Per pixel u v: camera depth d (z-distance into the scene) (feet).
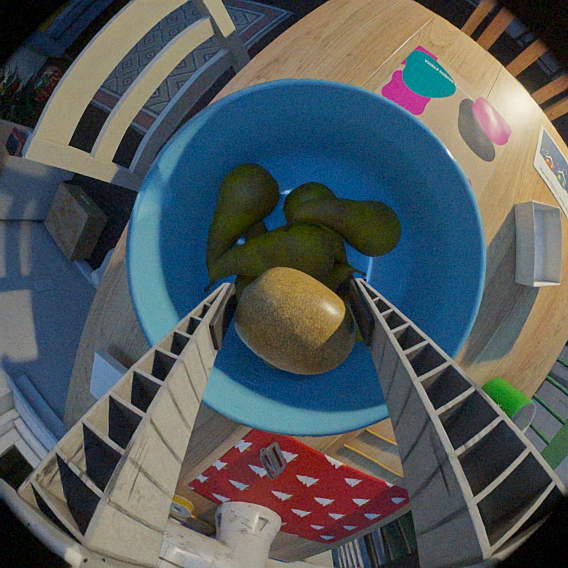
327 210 0.661
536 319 0.942
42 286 2.537
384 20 0.777
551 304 0.916
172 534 0.839
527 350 0.971
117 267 1.102
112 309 1.140
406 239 0.878
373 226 0.728
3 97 2.200
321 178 0.940
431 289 0.744
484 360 1.007
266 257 0.717
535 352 0.966
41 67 3.185
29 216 3.019
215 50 3.026
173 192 0.682
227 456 1.214
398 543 1.977
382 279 0.976
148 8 0.584
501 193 0.880
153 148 1.468
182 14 2.869
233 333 0.971
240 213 0.782
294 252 0.670
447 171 0.539
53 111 0.640
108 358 1.046
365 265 0.994
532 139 0.787
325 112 0.612
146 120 3.315
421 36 0.771
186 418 0.184
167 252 0.752
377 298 0.280
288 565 1.465
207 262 0.925
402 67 0.831
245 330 0.292
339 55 0.856
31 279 2.437
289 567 1.441
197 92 1.402
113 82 3.221
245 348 0.951
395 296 0.930
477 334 0.993
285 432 0.654
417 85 0.841
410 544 1.819
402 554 1.739
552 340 0.941
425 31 0.757
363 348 0.922
